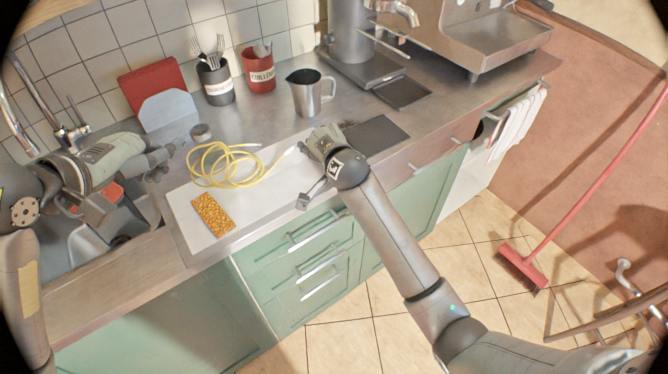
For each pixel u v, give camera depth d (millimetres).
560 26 1076
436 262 1558
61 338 470
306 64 1055
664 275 1088
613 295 1346
